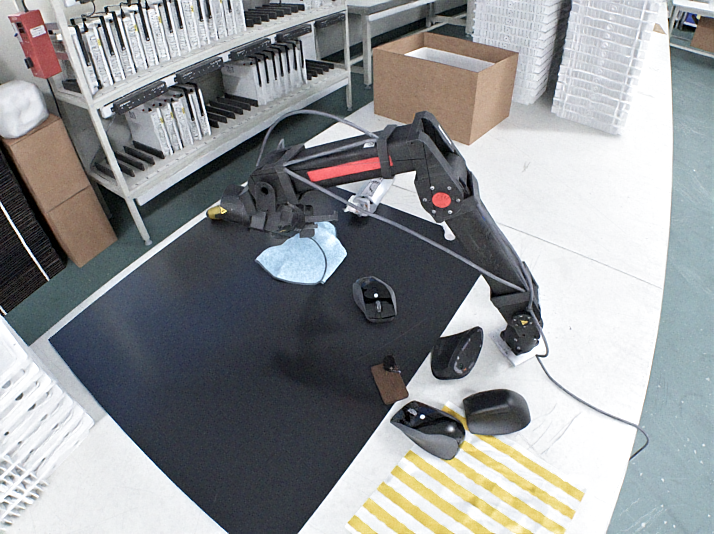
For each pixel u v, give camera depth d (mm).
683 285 1764
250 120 2381
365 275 887
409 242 957
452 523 533
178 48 1864
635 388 662
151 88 1711
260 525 537
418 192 527
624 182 1130
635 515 1076
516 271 614
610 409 639
